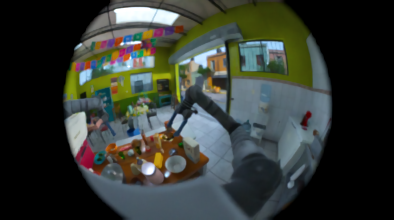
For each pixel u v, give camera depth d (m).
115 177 0.130
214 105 0.399
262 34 0.916
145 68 3.755
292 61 0.603
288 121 0.897
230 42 1.679
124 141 0.624
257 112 1.425
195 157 0.376
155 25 1.799
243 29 1.218
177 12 1.257
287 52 0.621
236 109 2.146
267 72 1.283
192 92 0.368
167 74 4.878
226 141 1.762
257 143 1.449
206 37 1.802
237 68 1.825
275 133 1.273
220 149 1.531
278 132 1.201
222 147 1.582
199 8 1.236
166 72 4.792
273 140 1.311
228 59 1.926
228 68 1.986
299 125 0.485
